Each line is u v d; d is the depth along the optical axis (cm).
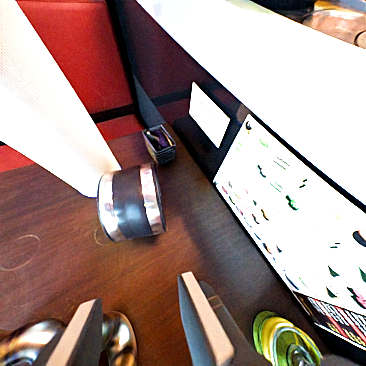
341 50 12.4
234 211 36.6
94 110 81.0
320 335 29.5
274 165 21.0
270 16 15.8
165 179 41.5
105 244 32.6
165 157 40.4
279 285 31.0
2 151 75.8
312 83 13.4
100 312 6.2
